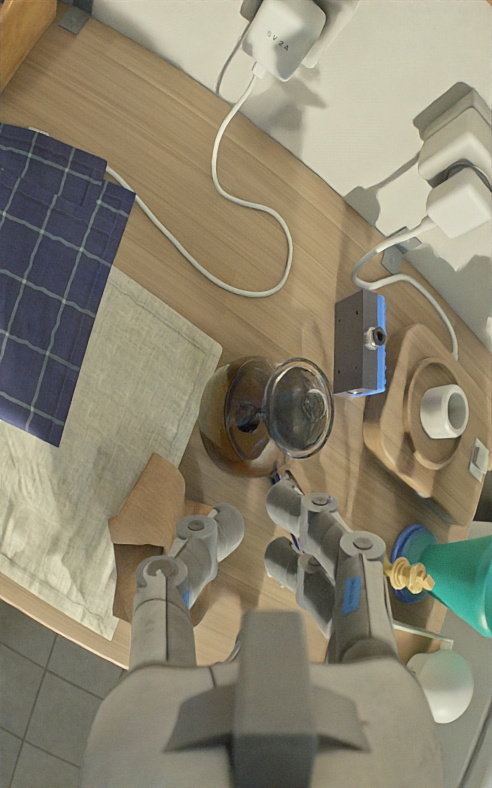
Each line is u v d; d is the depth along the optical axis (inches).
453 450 18.10
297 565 7.98
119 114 15.65
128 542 13.30
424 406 17.54
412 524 18.90
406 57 11.69
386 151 15.37
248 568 16.35
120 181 15.44
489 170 11.27
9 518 13.74
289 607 16.80
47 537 14.12
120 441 15.08
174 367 15.81
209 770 3.13
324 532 7.07
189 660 5.35
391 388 17.31
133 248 15.61
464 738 24.83
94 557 14.58
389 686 3.85
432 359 17.74
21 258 14.10
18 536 13.80
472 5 8.98
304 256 17.79
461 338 20.53
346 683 3.92
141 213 15.76
